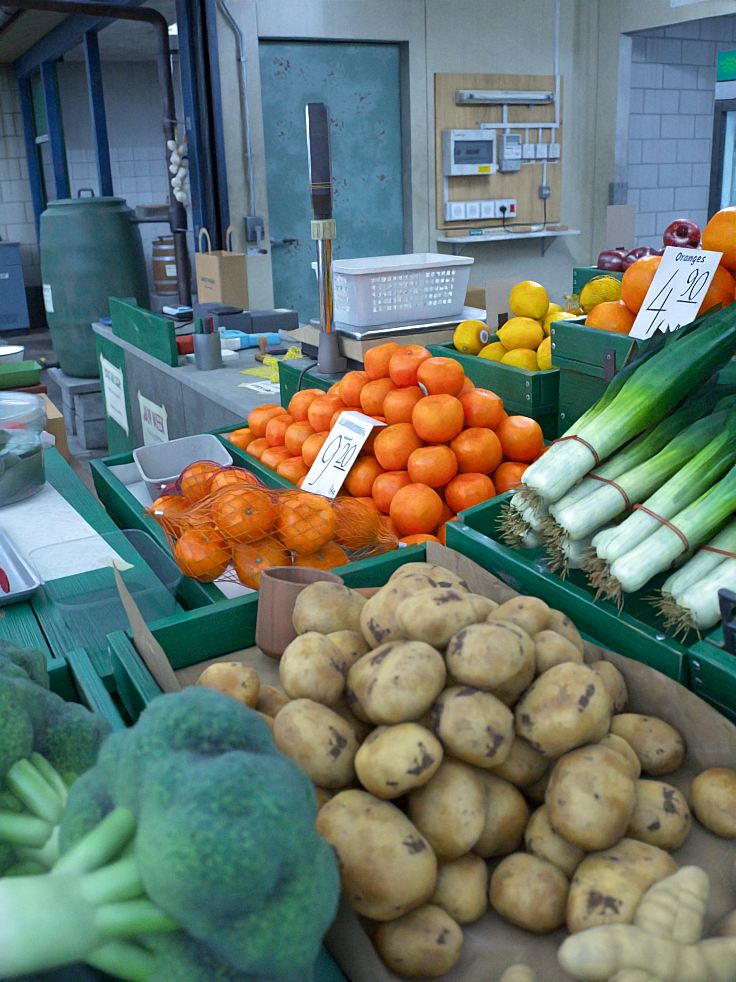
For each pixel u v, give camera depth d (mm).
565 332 1338
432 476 1138
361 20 4782
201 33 4357
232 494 1007
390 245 5332
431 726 590
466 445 1159
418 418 1168
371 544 1057
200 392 2369
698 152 6069
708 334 892
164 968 393
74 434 5307
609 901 526
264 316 2953
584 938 492
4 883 379
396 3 4843
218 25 4462
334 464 1252
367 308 1771
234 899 367
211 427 2353
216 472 1252
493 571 943
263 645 864
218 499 1011
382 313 1791
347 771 610
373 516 1077
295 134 4897
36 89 8238
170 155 4700
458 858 583
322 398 1385
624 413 876
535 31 5267
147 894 394
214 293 3371
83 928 382
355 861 535
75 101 8800
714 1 4683
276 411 1520
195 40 4403
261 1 4523
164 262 9107
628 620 781
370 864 532
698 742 678
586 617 822
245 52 4558
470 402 1192
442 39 5019
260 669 886
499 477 1173
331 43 4850
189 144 4648
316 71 4855
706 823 624
